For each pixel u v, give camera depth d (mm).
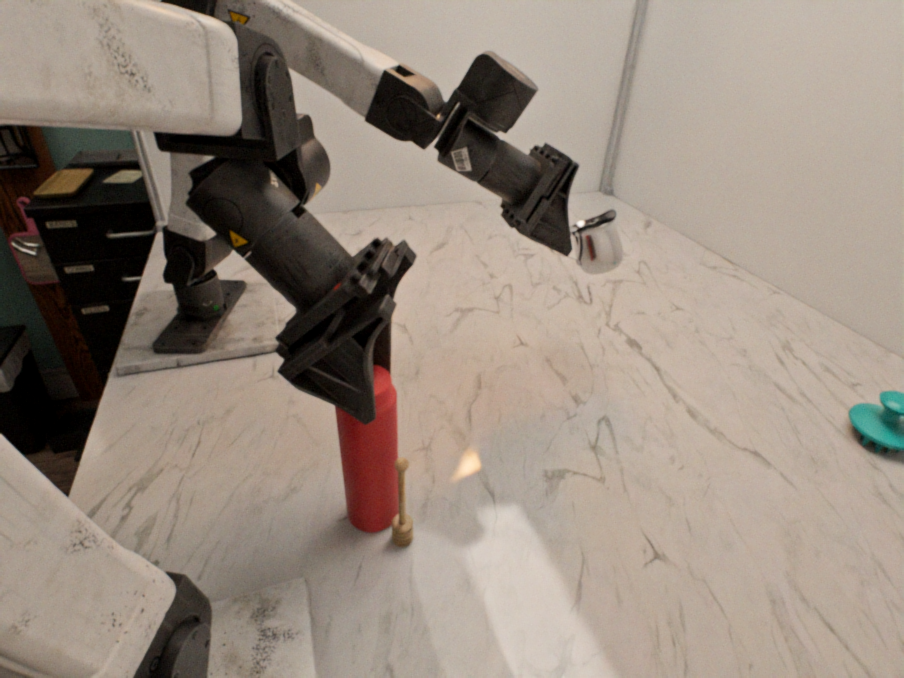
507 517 520
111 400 641
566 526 514
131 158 1530
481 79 517
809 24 852
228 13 518
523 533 506
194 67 246
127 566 244
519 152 574
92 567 224
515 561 480
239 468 559
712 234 1106
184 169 631
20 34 166
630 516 528
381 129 548
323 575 461
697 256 1087
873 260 812
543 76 1213
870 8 765
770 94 934
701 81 1074
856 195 822
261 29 527
